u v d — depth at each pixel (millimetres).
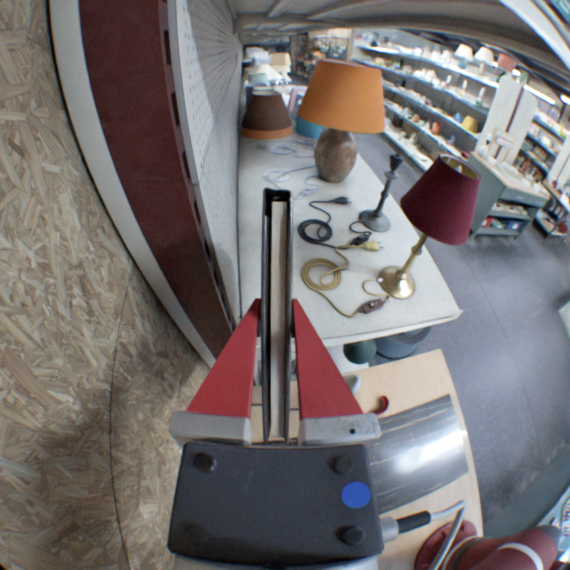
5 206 63
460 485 393
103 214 174
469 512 332
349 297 579
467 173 362
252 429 514
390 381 591
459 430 491
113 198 167
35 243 92
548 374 1261
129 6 55
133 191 167
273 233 146
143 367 226
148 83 104
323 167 810
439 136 2579
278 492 54
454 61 1836
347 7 335
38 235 94
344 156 756
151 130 132
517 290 1814
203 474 57
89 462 98
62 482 65
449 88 1981
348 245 681
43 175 91
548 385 1200
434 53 1937
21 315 77
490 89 1550
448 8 173
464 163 350
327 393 100
